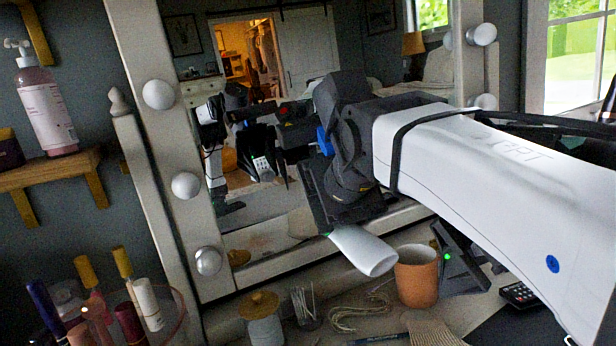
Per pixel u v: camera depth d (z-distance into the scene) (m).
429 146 0.217
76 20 0.541
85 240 0.617
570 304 0.139
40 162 0.491
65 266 0.613
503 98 0.940
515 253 0.169
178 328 0.431
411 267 0.629
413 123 0.236
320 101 0.384
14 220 0.569
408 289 0.651
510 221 0.168
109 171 0.607
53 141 0.487
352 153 0.295
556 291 0.147
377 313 0.650
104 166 0.602
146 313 0.455
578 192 0.144
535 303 0.608
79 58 0.554
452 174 0.202
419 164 0.230
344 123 0.295
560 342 0.538
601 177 0.151
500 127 0.301
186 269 0.701
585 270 0.129
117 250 0.463
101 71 0.569
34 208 0.576
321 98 0.382
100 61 0.565
